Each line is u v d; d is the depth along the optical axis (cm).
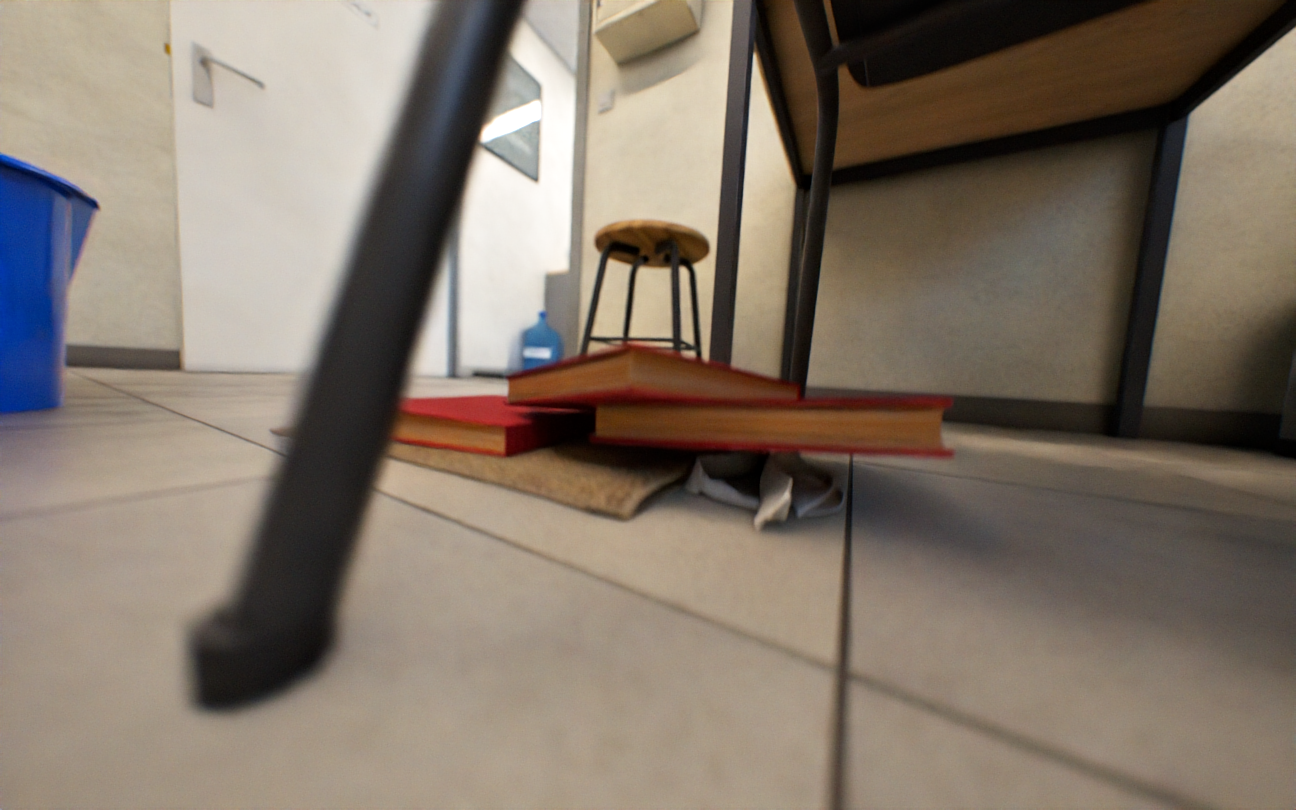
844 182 105.2
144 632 10.1
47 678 8.6
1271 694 10.2
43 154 114.9
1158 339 81.1
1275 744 8.6
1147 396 82.2
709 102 128.0
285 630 8.4
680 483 26.2
